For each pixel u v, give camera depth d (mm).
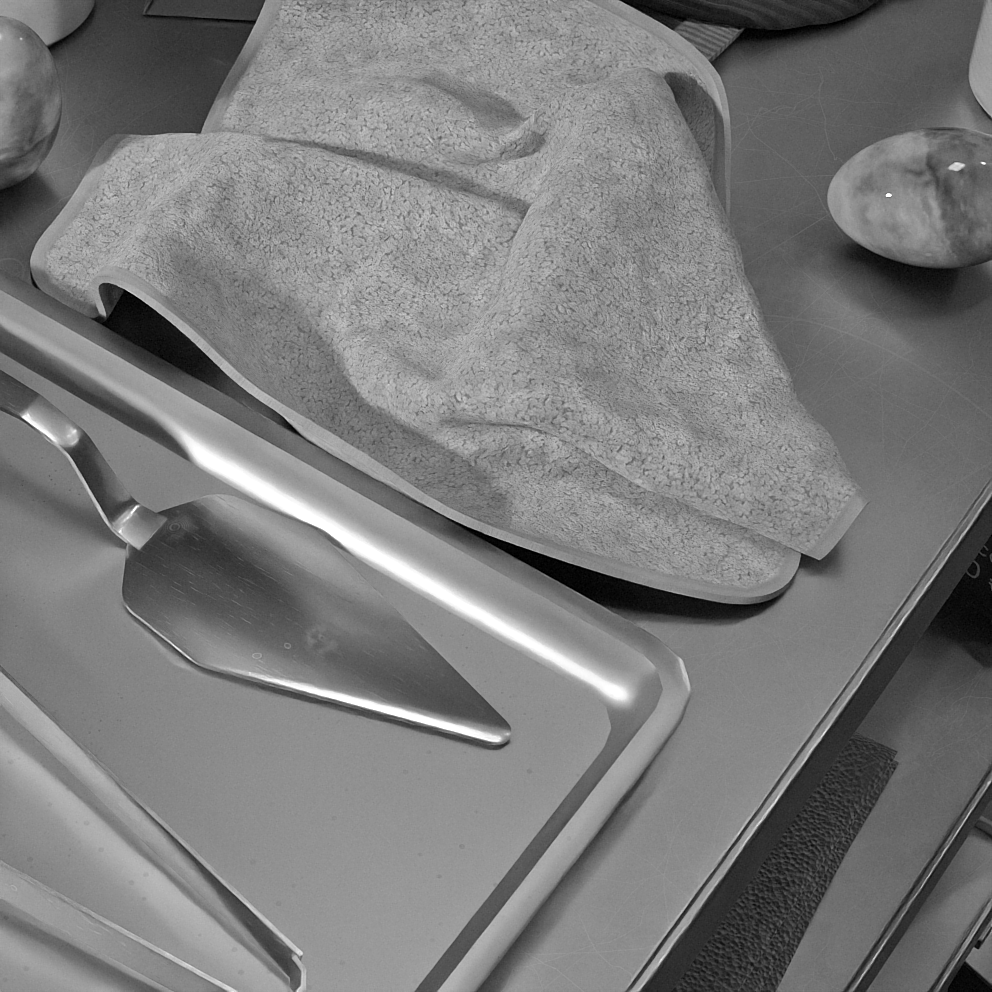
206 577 694
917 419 747
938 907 1409
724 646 696
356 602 692
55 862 643
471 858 651
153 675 679
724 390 734
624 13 800
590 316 734
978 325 771
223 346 715
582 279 738
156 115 804
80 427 694
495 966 618
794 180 803
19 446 721
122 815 638
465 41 825
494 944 620
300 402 734
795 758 667
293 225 758
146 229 733
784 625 701
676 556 706
